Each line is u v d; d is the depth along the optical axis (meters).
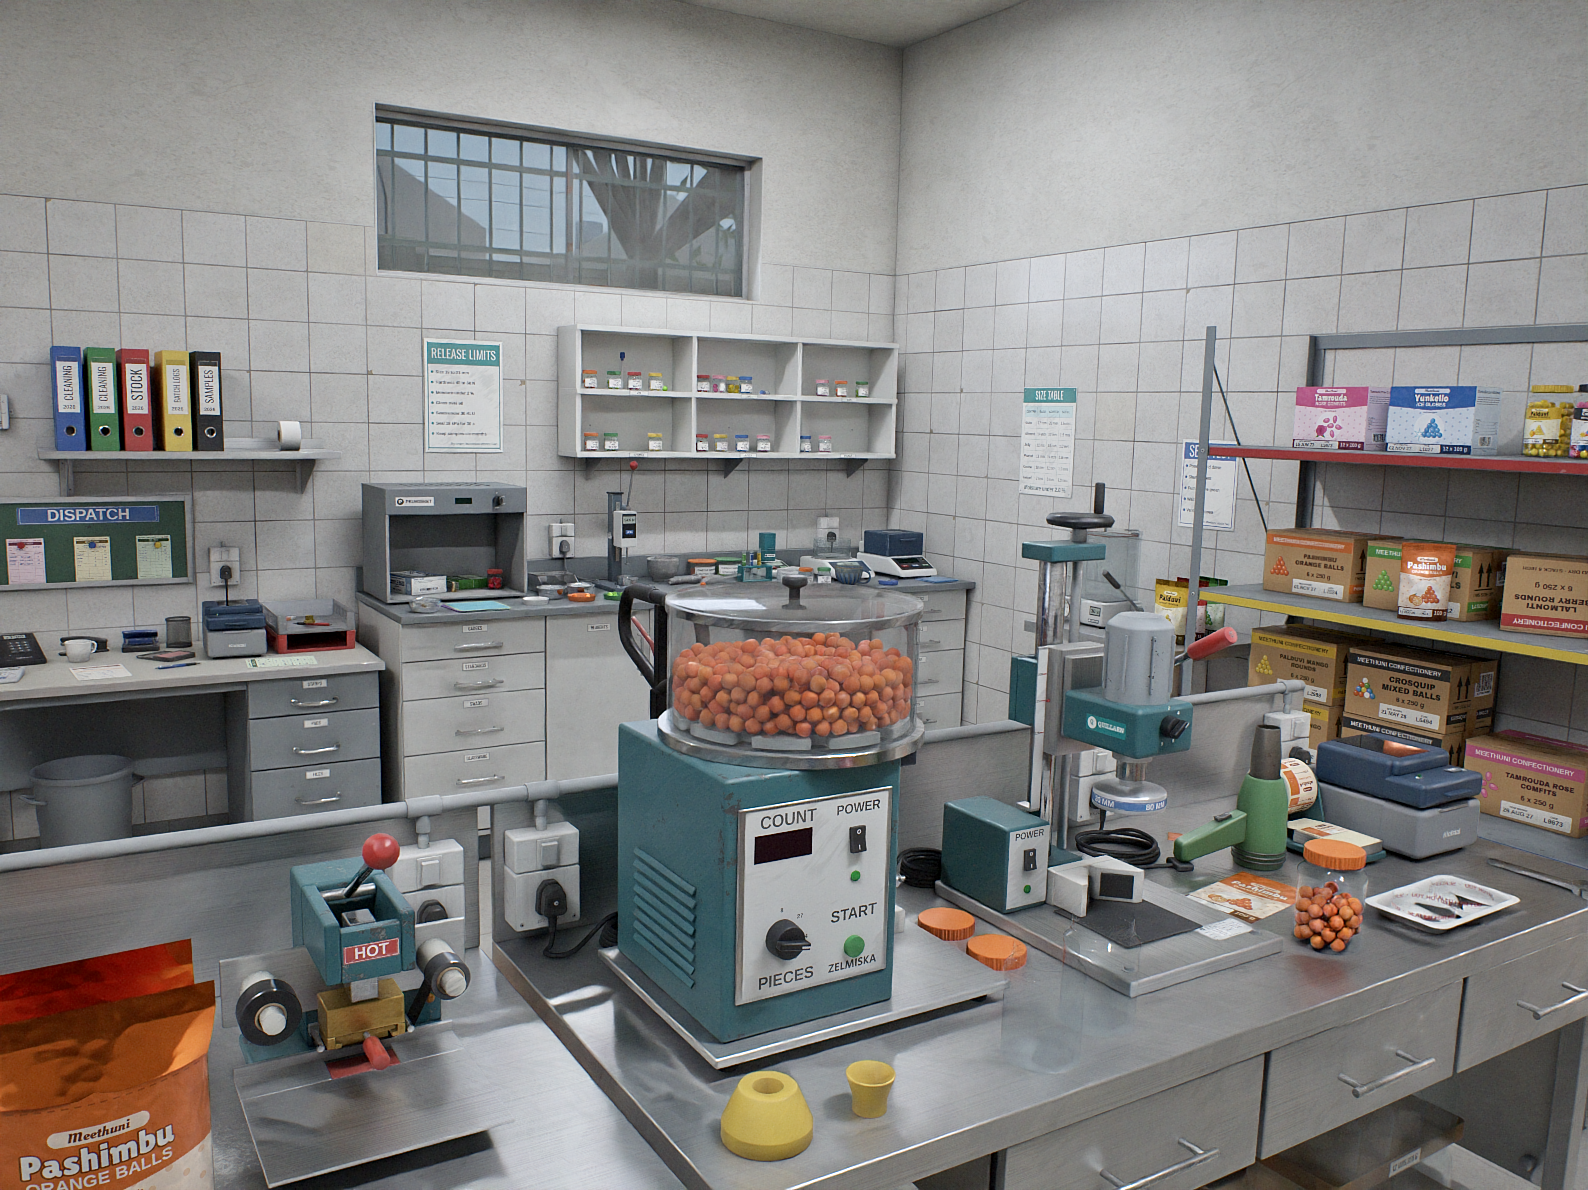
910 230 5.608
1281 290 3.985
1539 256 3.300
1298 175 3.911
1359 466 3.787
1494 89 3.375
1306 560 3.604
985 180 5.163
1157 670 1.722
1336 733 3.589
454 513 4.409
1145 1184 1.407
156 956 1.025
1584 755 3.073
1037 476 4.988
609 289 5.133
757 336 5.166
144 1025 0.940
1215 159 4.177
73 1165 0.928
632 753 1.566
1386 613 3.312
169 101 4.137
